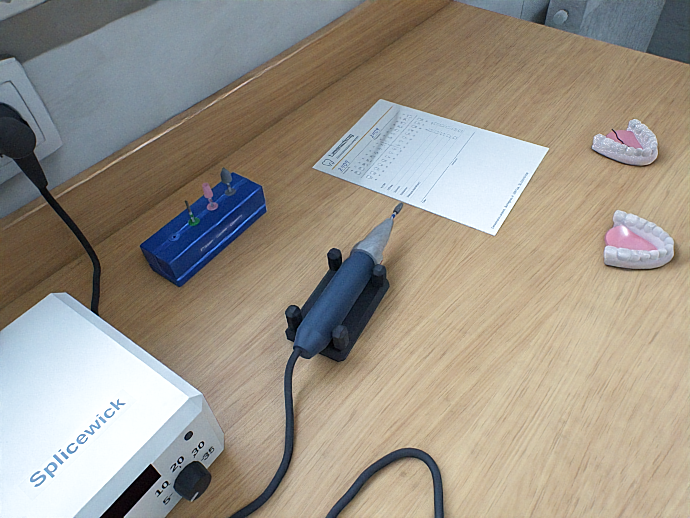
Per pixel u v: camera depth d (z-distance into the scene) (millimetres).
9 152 408
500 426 396
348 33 683
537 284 477
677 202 531
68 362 357
